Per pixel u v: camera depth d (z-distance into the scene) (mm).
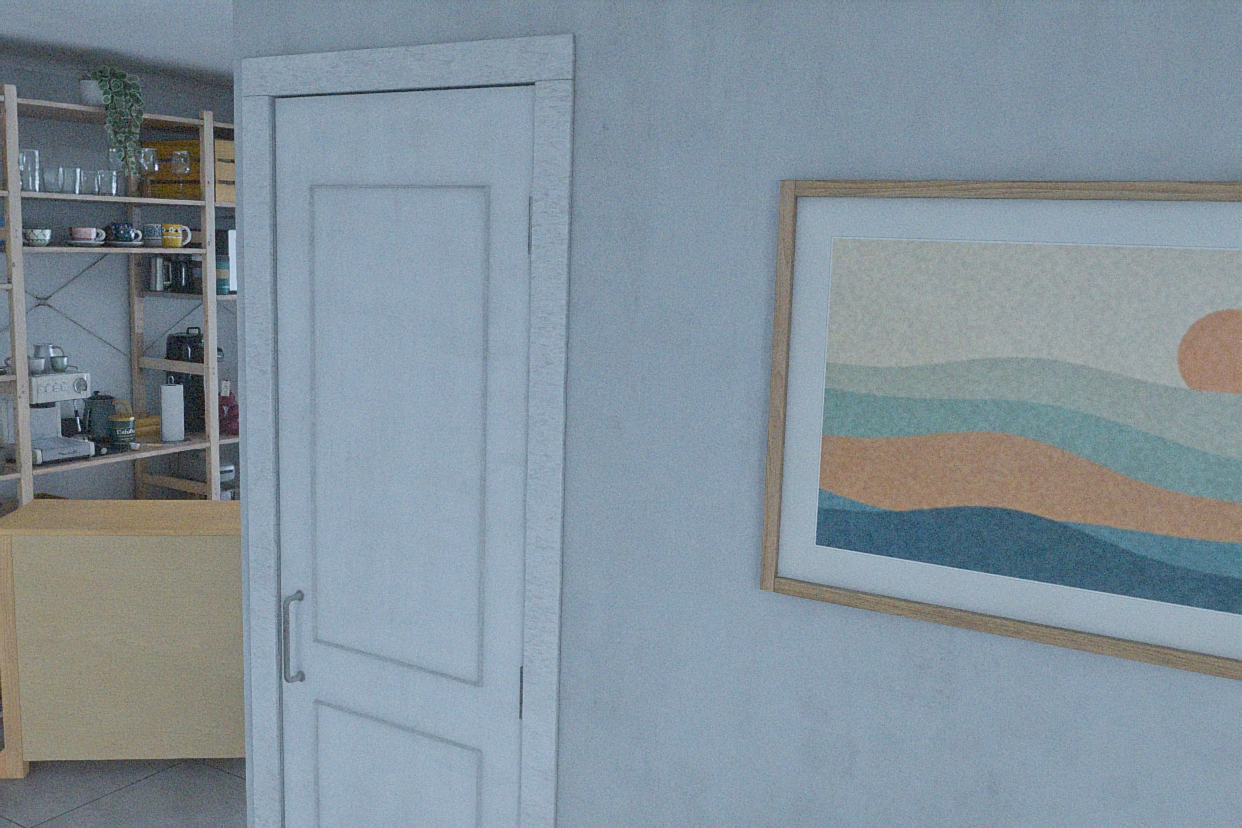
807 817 1722
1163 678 1448
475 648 2014
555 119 1793
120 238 4499
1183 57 1359
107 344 5018
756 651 1734
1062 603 1489
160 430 4870
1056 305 1452
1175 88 1367
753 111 1640
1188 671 1432
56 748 3840
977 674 1568
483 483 1958
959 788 1599
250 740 2337
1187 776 1446
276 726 2278
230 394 5068
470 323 1939
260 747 2306
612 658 1867
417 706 2099
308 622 2217
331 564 2168
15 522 3789
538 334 1854
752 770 1761
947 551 1558
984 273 1492
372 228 2025
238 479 5723
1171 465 1405
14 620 3754
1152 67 1377
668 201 1724
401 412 2038
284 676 2207
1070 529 1474
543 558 1899
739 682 1755
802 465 1650
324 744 2233
